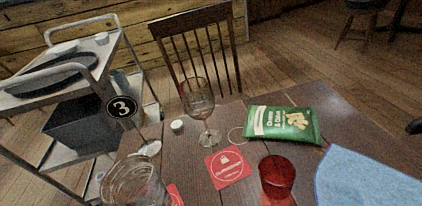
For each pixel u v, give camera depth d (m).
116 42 1.048
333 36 2.362
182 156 0.507
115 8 2.153
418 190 0.350
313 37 2.449
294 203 0.370
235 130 0.540
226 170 0.447
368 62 1.829
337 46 2.077
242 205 0.384
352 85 1.629
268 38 2.702
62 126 0.819
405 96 1.434
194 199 0.413
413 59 1.737
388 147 0.421
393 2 2.380
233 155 0.475
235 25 2.538
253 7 3.021
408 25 2.204
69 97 0.681
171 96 2.042
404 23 2.256
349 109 0.520
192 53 2.652
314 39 2.402
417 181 0.361
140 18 2.260
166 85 2.245
